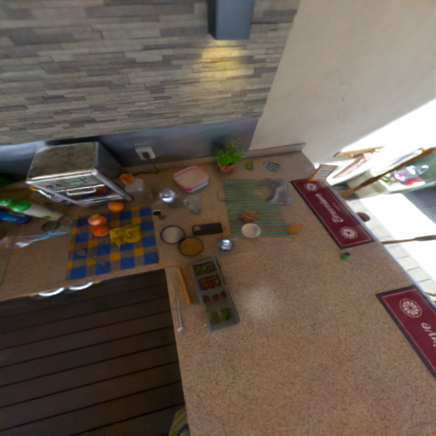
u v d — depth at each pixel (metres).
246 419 0.506
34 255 0.763
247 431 0.494
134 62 0.495
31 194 0.944
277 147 1.066
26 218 0.833
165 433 1.061
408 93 0.852
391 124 1.085
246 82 0.615
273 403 0.524
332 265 0.746
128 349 1.269
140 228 0.836
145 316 1.389
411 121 1.097
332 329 0.624
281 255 0.769
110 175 0.732
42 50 0.431
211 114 0.718
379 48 0.610
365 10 0.497
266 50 0.530
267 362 0.574
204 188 0.972
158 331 1.328
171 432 0.954
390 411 0.516
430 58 0.688
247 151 1.044
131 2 0.385
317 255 0.769
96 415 1.093
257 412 0.514
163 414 1.097
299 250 0.781
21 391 1.150
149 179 1.006
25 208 0.693
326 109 0.848
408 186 1.708
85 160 0.639
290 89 0.700
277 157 1.113
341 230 0.832
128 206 0.905
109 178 0.718
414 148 1.518
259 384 0.546
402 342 0.605
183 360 0.576
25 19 0.378
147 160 0.949
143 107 0.634
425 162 1.738
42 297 1.449
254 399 0.528
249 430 0.495
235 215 0.874
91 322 1.357
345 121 0.967
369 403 0.525
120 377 1.188
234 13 0.378
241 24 0.398
